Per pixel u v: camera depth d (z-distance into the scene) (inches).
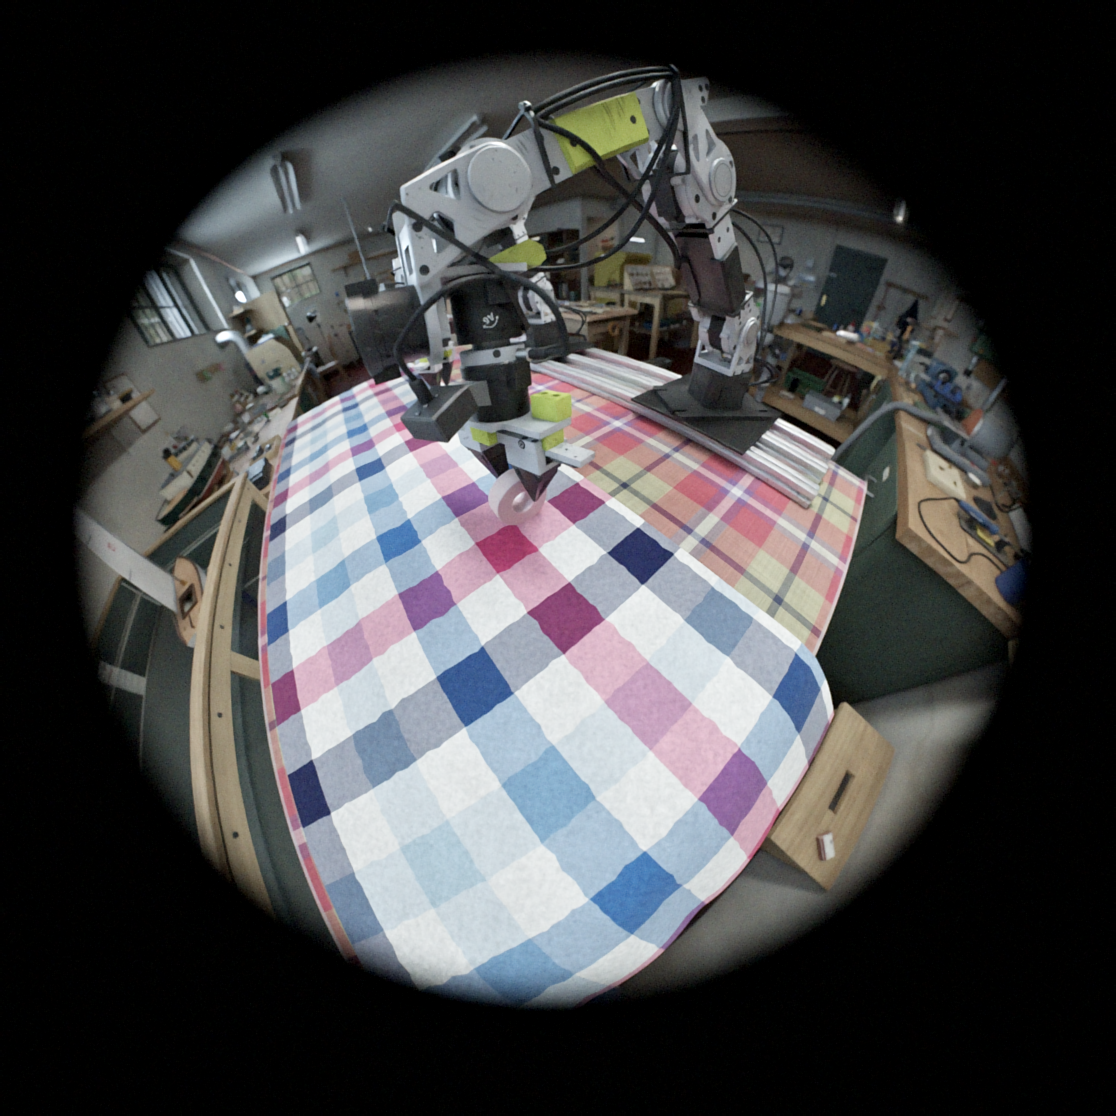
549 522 13.47
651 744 7.14
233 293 67.50
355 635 10.18
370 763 7.06
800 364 123.74
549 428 8.30
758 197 78.26
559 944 3.52
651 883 4.56
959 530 10.91
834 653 25.29
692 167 5.04
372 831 5.60
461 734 7.73
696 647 9.08
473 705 8.40
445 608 10.95
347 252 129.10
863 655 21.64
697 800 5.85
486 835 5.70
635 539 12.43
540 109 3.01
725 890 15.91
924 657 14.99
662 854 5.00
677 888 4.55
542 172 4.35
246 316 71.95
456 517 13.95
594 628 9.95
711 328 13.09
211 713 7.12
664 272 109.70
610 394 21.20
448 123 36.75
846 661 23.98
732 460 15.50
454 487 15.59
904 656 17.04
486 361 7.66
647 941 3.73
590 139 3.86
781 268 50.56
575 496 14.47
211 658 8.80
